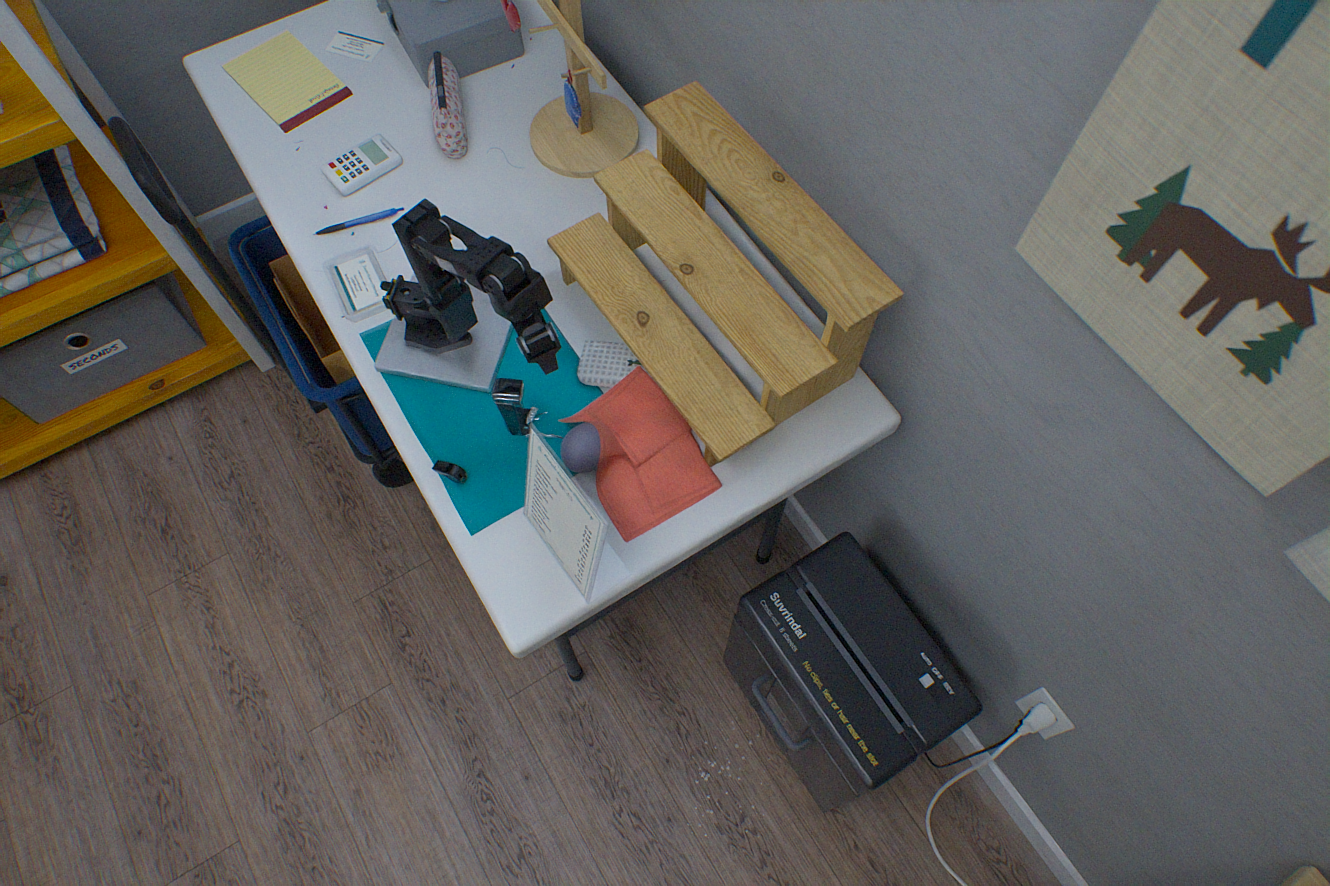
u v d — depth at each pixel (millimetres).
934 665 1346
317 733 1746
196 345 2003
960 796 1694
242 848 1655
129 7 1758
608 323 1284
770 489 1169
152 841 1660
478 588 1113
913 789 1699
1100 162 702
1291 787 961
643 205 1188
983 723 1601
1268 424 684
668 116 1157
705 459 1172
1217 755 1047
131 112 1922
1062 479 1044
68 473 1993
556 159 1396
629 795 1695
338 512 1951
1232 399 701
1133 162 675
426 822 1674
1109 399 910
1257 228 615
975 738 1661
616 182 1206
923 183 998
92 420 1940
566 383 1238
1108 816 1361
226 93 1488
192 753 1729
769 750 1731
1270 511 801
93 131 1450
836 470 1614
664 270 1326
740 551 1911
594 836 1663
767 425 1126
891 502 1479
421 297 1196
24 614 1851
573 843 1658
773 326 1103
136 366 1955
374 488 1976
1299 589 817
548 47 1536
